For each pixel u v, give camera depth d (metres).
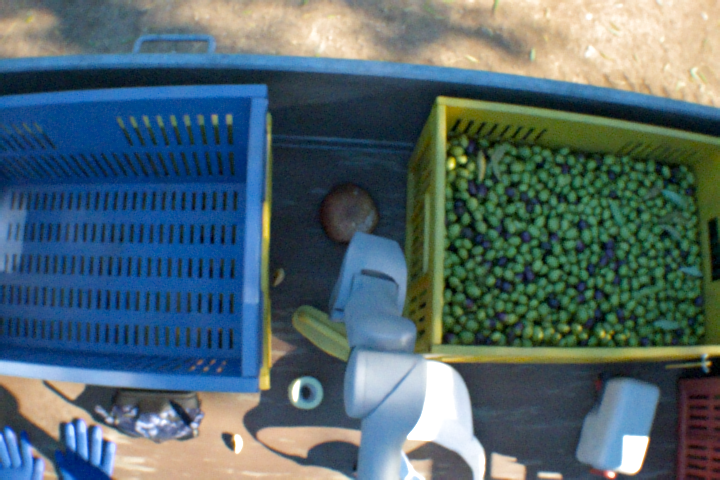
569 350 0.769
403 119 1.005
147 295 1.030
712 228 0.980
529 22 1.962
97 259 0.944
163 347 0.919
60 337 0.996
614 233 0.913
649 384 0.945
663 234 0.932
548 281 0.898
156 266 0.949
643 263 0.898
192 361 0.834
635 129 0.860
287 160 1.118
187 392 0.959
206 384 0.653
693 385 1.001
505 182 0.913
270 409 1.007
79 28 1.834
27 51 1.800
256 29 1.873
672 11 2.052
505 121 0.880
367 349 0.584
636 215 0.926
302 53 1.863
